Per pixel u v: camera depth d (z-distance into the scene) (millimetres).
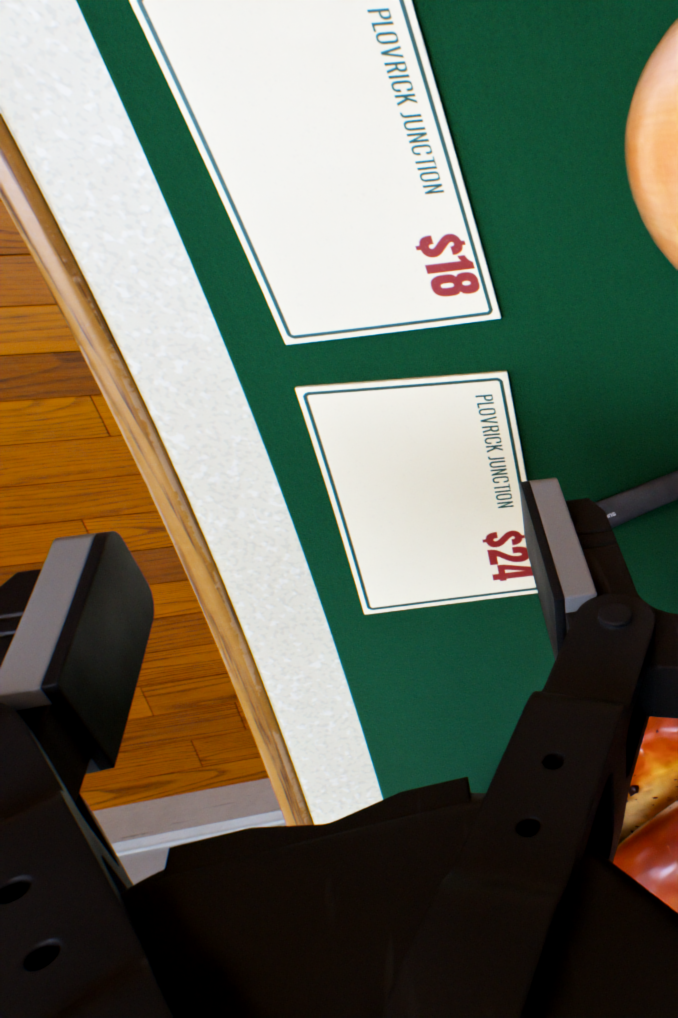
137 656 153
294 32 213
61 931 94
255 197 227
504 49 221
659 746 303
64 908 96
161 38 211
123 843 1294
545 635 303
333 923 100
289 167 225
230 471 263
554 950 98
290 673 299
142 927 100
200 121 218
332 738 314
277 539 276
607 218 242
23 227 228
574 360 259
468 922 92
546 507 159
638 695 139
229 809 1327
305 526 272
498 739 321
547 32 221
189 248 232
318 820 329
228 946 98
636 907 102
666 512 287
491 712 315
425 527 275
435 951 90
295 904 101
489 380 256
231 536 273
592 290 250
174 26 210
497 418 262
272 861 105
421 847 106
